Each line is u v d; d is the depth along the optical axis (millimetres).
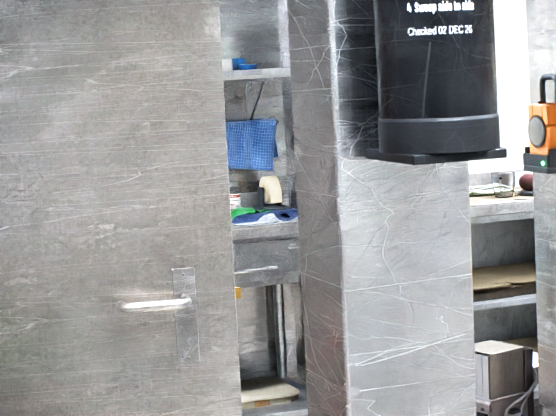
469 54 1240
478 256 5578
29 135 2535
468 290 1407
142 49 2551
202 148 2587
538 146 3208
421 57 1237
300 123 1439
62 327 2580
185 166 2586
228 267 2617
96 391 2602
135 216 2580
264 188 5124
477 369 3550
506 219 4972
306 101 1415
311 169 1418
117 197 2572
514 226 5621
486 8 1252
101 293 2585
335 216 1362
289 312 5342
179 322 2610
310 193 1427
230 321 2628
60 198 2555
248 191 5245
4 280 2554
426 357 1398
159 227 2589
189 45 2564
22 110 2529
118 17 2539
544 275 3419
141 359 2609
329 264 1390
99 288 2583
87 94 2544
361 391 1377
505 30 5545
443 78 1236
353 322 1368
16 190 2541
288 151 5249
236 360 2638
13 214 2545
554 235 3354
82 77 2540
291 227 4675
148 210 2583
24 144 2535
